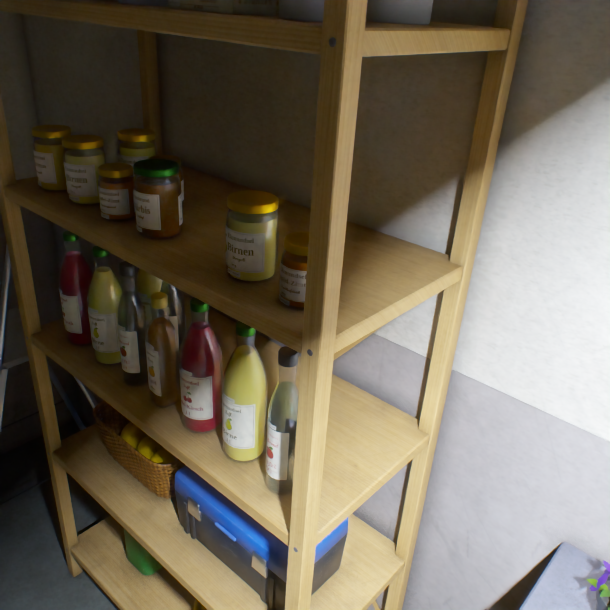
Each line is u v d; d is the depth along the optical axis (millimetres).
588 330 1025
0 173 1355
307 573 1048
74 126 1959
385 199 1222
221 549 1412
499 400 1189
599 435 1073
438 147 1106
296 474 947
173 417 1290
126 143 1361
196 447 1209
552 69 933
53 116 2031
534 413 1145
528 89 966
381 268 1069
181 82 1532
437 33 768
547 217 1011
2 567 2015
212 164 1553
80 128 1938
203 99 1497
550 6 906
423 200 1163
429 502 1410
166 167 1089
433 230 1169
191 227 1199
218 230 1193
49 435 1714
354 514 1614
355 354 1419
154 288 1457
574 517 1159
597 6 865
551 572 1119
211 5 827
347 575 1425
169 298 1361
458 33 805
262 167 1432
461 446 1291
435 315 1230
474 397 1227
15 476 2386
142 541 1490
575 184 964
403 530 1438
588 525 1143
